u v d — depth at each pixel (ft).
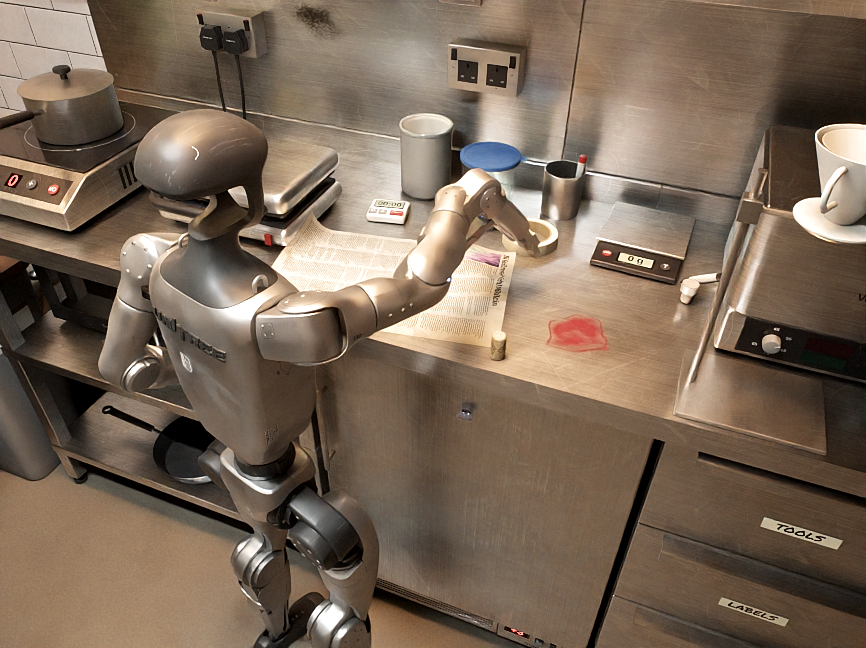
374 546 3.802
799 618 3.810
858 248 2.957
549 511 4.049
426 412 3.930
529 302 3.865
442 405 3.842
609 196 4.707
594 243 4.348
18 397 5.950
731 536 3.625
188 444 6.122
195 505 6.300
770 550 3.580
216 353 2.693
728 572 3.647
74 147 4.603
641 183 4.568
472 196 3.213
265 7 4.865
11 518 6.174
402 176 4.731
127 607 5.536
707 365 3.434
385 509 4.700
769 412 3.187
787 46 3.820
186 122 2.358
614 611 4.431
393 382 3.881
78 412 6.720
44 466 6.461
